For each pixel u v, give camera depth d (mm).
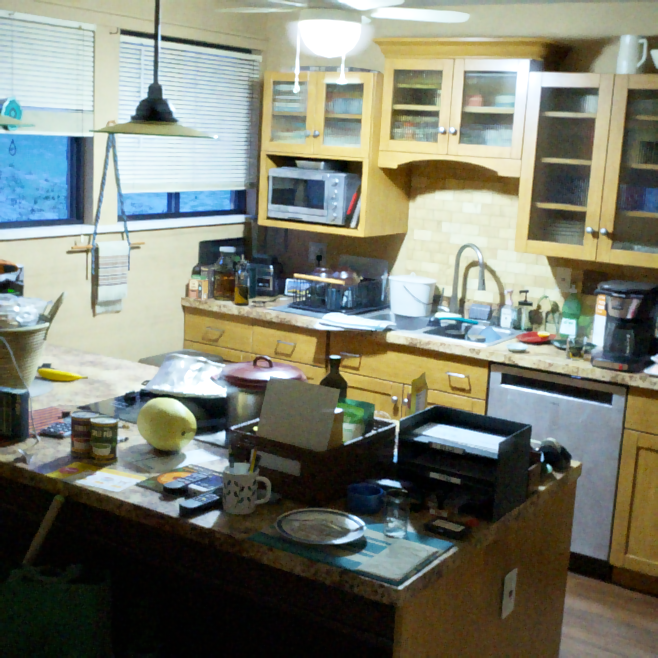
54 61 4406
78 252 4697
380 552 2222
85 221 4763
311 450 2453
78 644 2466
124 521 2506
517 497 2550
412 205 5251
